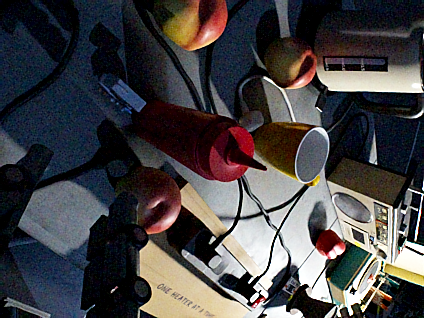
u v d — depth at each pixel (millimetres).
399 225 556
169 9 243
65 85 256
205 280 458
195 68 342
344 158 640
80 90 267
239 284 462
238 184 414
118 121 303
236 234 491
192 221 379
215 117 199
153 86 316
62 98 258
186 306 450
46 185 268
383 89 386
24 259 694
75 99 267
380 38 334
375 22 341
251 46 384
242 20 360
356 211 627
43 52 232
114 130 304
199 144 192
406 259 938
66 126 269
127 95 232
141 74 302
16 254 676
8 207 94
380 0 1925
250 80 402
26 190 106
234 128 190
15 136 239
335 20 391
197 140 192
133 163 305
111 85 223
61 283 788
